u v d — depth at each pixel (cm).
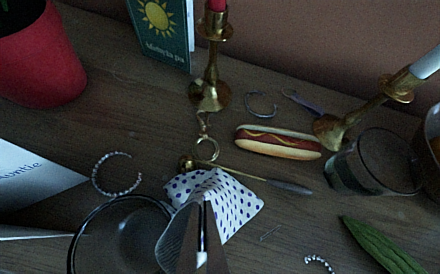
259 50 37.8
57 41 22.2
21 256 19.2
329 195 28.2
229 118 31.6
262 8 30.9
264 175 27.9
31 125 25.5
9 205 19.4
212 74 27.7
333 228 26.0
